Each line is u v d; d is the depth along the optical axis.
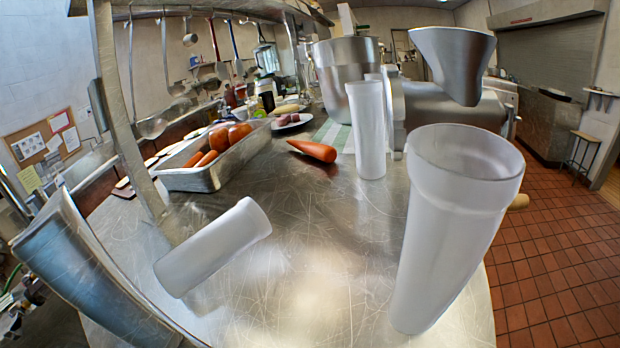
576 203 0.731
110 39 0.167
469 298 0.125
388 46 5.280
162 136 2.173
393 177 0.326
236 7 0.645
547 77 1.196
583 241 0.473
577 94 0.738
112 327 0.065
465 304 0.122
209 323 0.153
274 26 5.810
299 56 1.023
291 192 0.343
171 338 0.116
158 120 0.420
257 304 0.175
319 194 0.324
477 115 0.159
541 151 1.359
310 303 0.170
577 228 0.576
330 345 0.129
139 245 0.268
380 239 0.223
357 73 0.475
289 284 0.193
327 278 0.193
